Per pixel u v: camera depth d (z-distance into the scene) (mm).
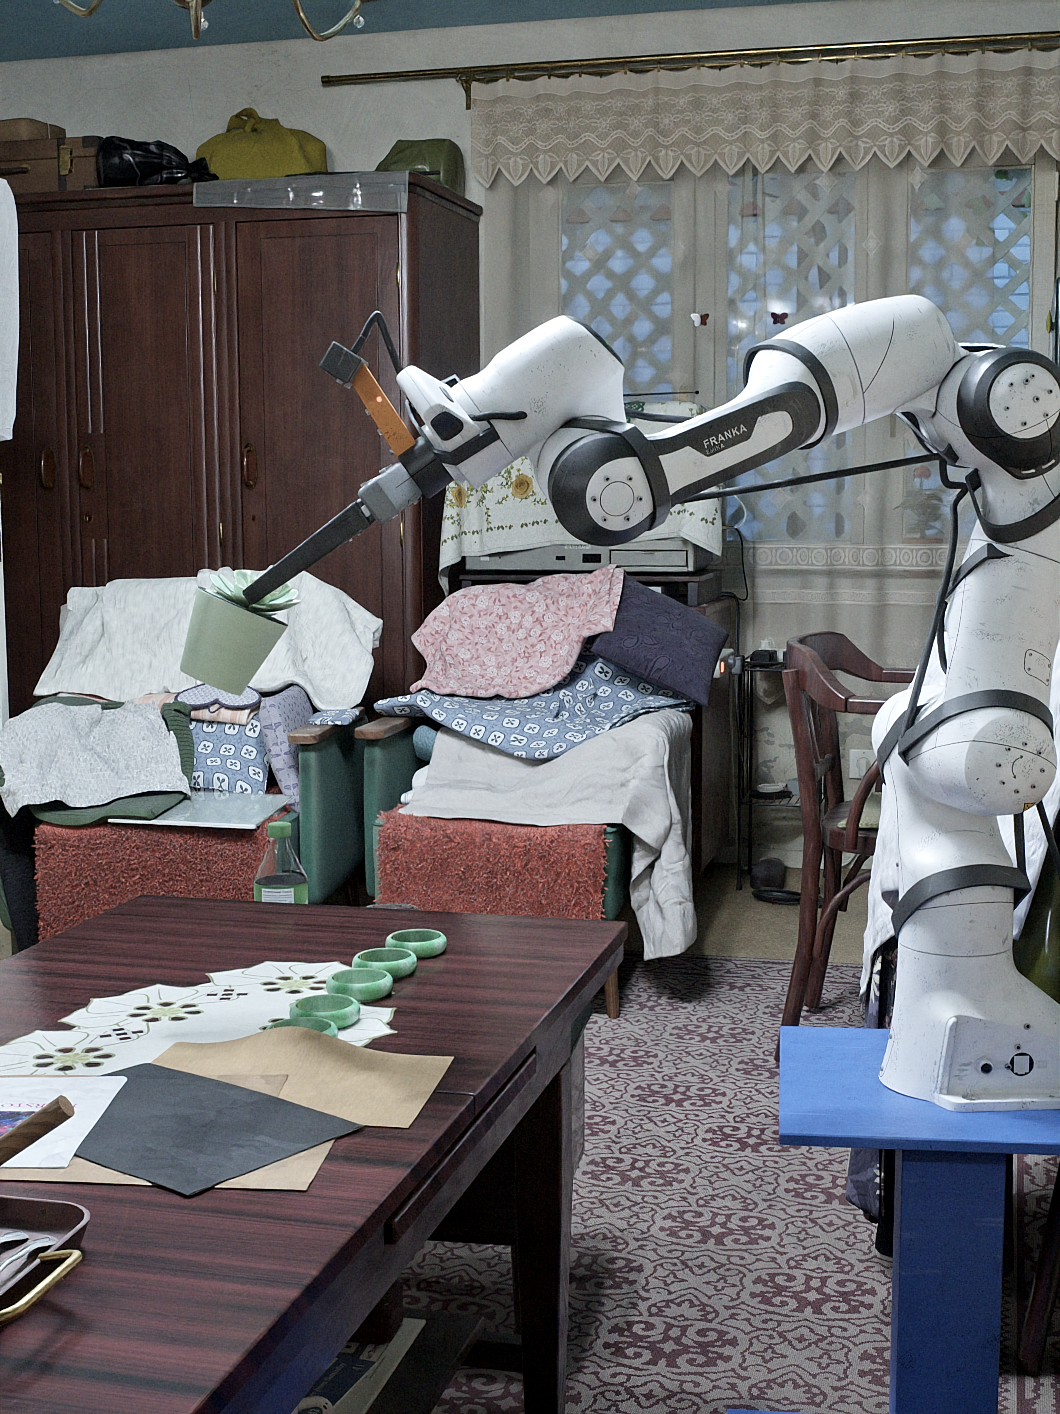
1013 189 5163
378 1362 1910
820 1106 1747
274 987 1797
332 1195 1270
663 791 3705
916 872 1765
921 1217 1791
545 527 4681
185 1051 1588
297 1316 1113
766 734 5241
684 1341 2326
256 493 4882
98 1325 1071
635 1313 2407
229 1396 1016
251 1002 1745
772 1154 2978
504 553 4725
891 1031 1817
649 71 5099
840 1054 1906
